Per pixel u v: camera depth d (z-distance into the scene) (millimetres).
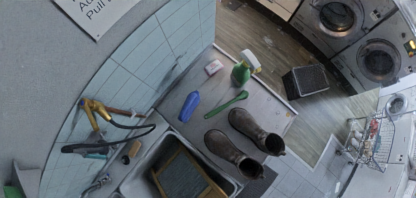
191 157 796
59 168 261
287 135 1498
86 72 246
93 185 446
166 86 658
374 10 623
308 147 1455
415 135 493
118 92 386
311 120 1539
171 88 702
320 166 1383
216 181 880
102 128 408
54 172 239
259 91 722
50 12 105
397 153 669
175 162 830
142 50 366
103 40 241
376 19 657
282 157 1434
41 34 109
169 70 580
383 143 1003
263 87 727
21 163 107
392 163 683
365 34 833
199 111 694
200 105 701
